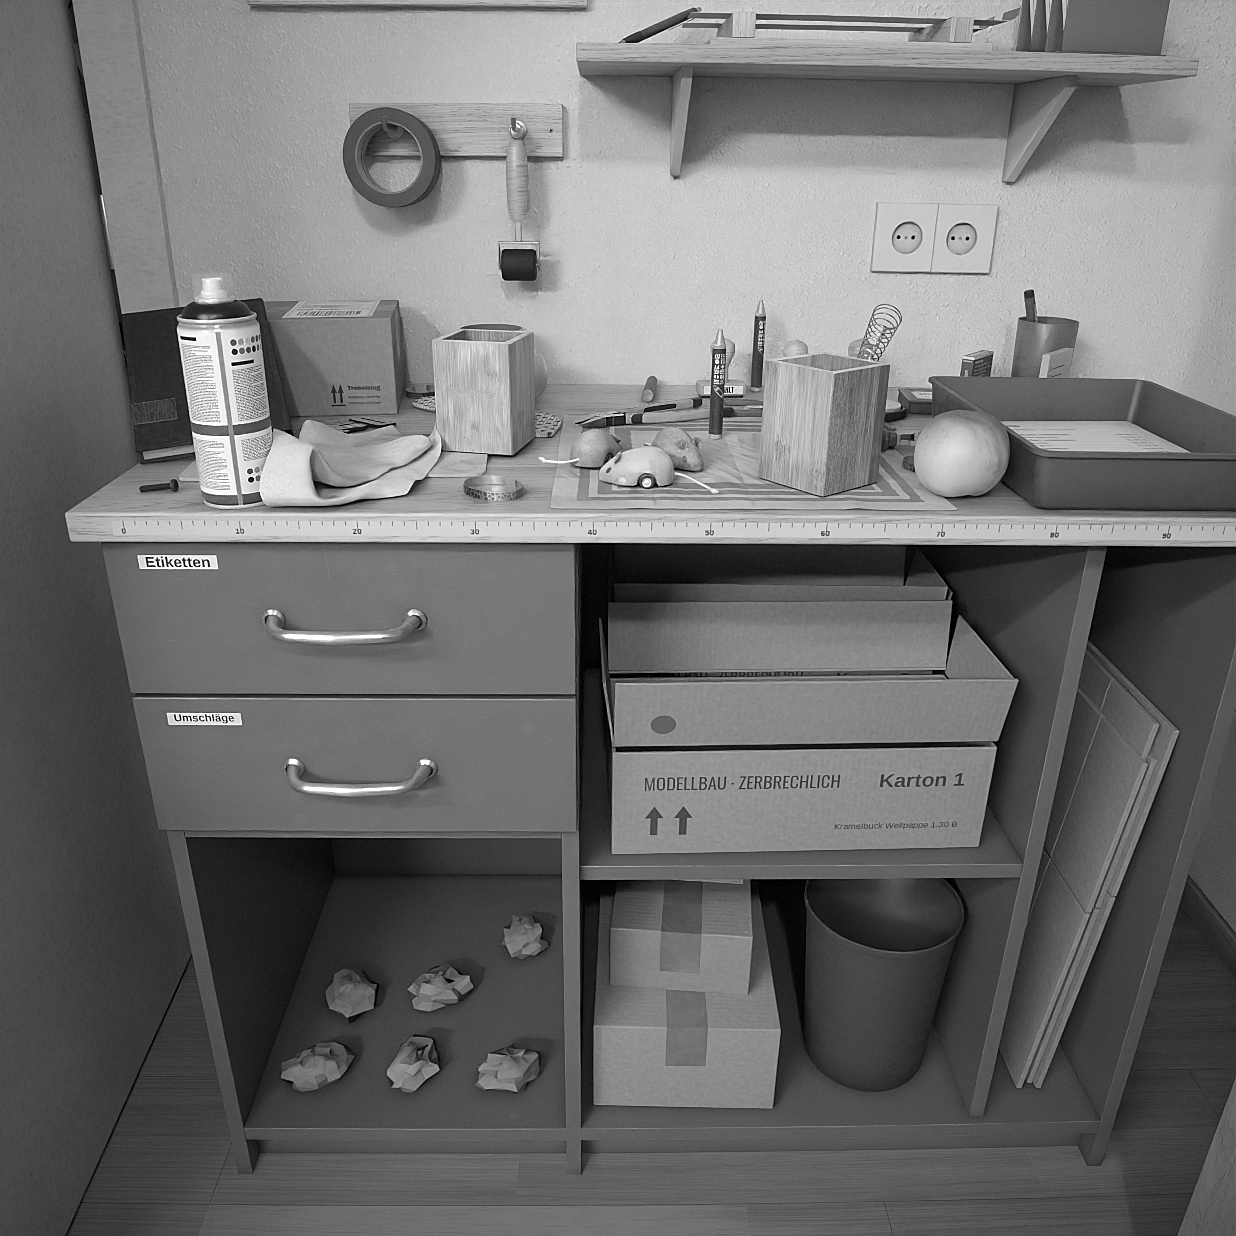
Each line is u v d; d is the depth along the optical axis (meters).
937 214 1.324
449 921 1.580
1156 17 1.091
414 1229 1.203
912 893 1.340
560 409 1.255
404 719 0.989
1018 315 1.385
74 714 1.231
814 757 1.077
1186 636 1.079
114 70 1.235
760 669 1.218
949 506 0.915
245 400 0.861
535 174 1.306
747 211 1.328
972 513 0.902
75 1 1.204
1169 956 1.633
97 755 1.291
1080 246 1.350
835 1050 1.284
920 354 1.404
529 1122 1.249
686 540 0.899
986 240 1.336
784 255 1.350
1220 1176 0.986
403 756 1.005
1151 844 1.146
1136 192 1.324
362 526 0.889
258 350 0.863
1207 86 1.274
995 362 1.410
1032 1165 1.287
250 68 1.252
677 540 0.899
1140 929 1.167
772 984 1.285
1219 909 1.651
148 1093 1.374
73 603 1.232
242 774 1.011
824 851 1.124
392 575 0.929
